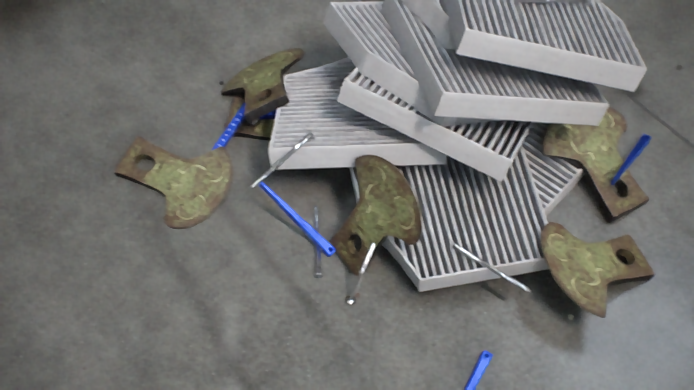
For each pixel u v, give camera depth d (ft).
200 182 3.655
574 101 3.231
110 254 3.548
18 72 4.031
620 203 3.512
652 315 3.338
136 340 3.361
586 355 3.269
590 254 3.310
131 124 3.864
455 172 3.469
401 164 3.403
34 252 3.565
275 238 3.558
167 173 3.683
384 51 3.359
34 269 3.527
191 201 3.626
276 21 4.129
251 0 4.199
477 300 3.393
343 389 3.237
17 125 3.883
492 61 3.297
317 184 3.678
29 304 3.451
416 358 3.286
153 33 4.119
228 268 3.499
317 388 3.242
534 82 3.286
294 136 3.464
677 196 3.589
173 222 3.601
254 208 3.631
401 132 3.308
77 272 3.513
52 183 3.726
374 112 3.308
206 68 4.004
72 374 3.302
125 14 4.183
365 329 3.350
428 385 3.233
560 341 3.299
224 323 3.383
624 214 3.521
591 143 3.580
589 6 3.455
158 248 3.554
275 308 3.406
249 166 3.734
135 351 3.339
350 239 3.446
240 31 4.106
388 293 3.421
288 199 3.647
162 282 3.478
